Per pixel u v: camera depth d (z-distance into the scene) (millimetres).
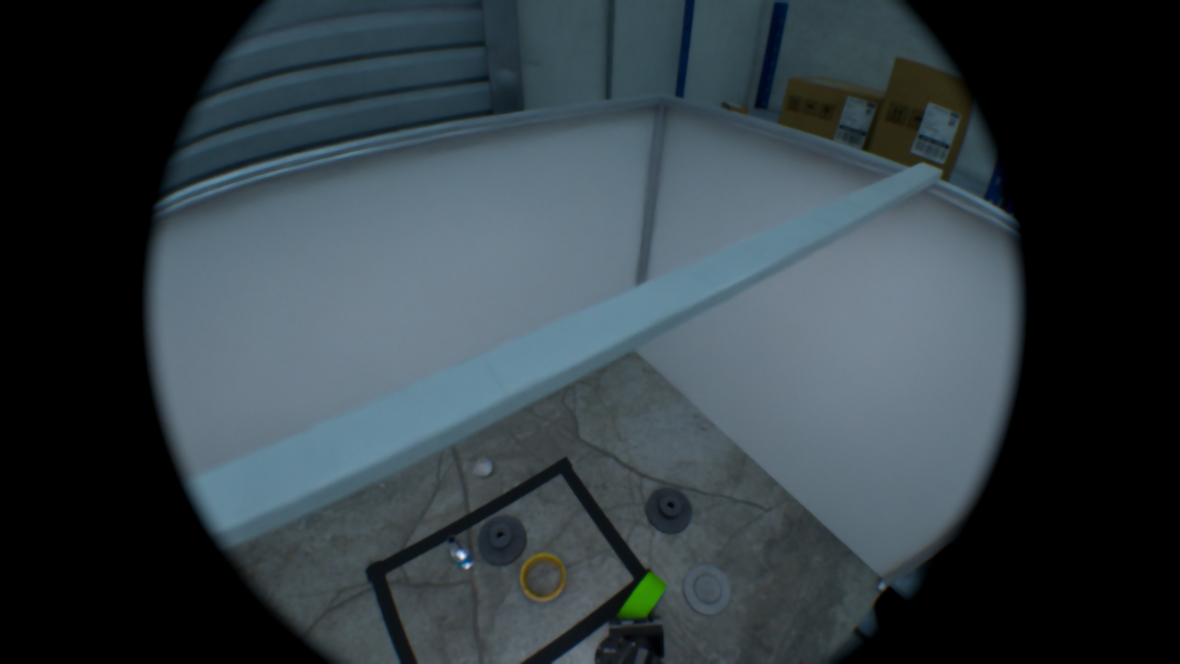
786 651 717
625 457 1115
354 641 719
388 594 812
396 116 811
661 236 1105
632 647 541
